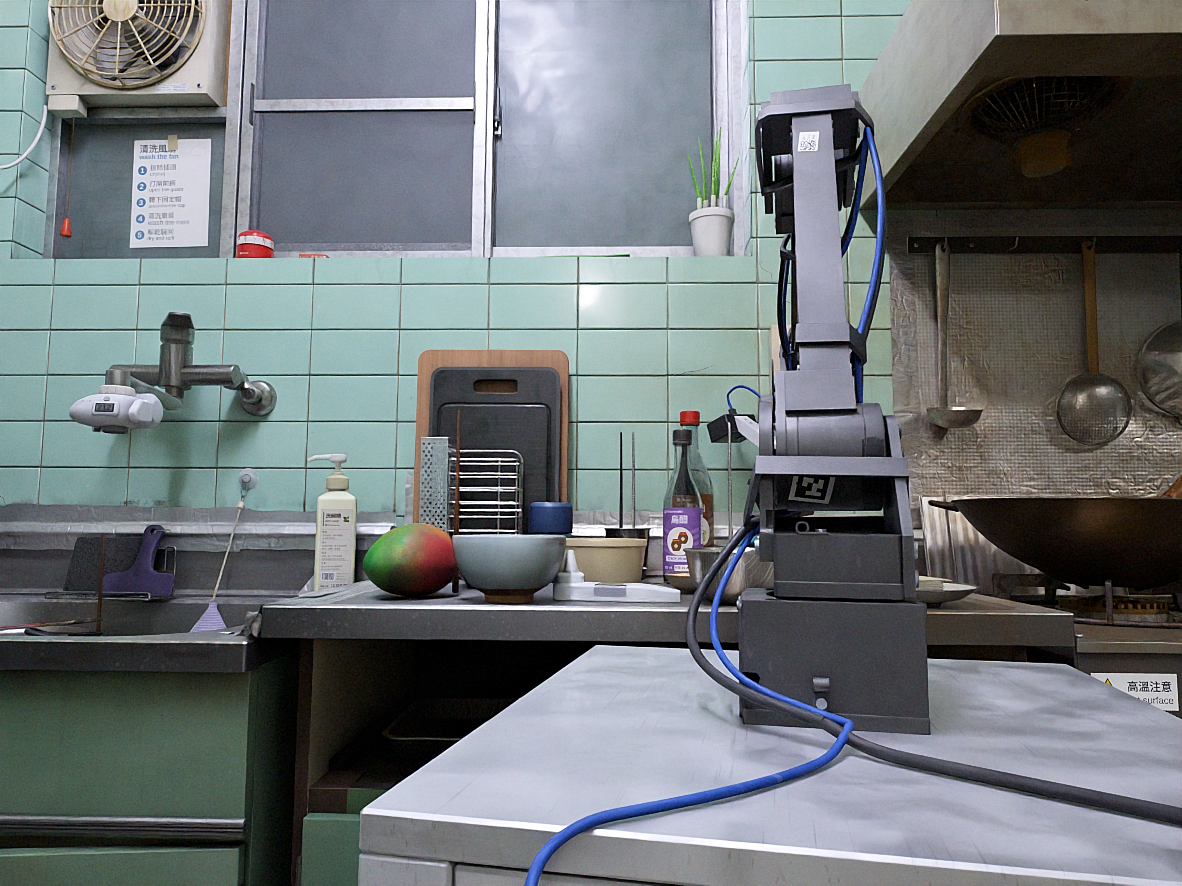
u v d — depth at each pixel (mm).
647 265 1385
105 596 1253
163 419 1385
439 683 1318
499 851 291
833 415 493
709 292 1378
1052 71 961
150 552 1284
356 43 1531
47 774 811
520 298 1387
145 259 1413
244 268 1406
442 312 1388
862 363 552
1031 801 316
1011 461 1335
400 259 1400
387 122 1514
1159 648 811
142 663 799
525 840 289
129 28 1495
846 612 431
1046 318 1356
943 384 1341
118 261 1414
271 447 1375
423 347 1384
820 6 1420
